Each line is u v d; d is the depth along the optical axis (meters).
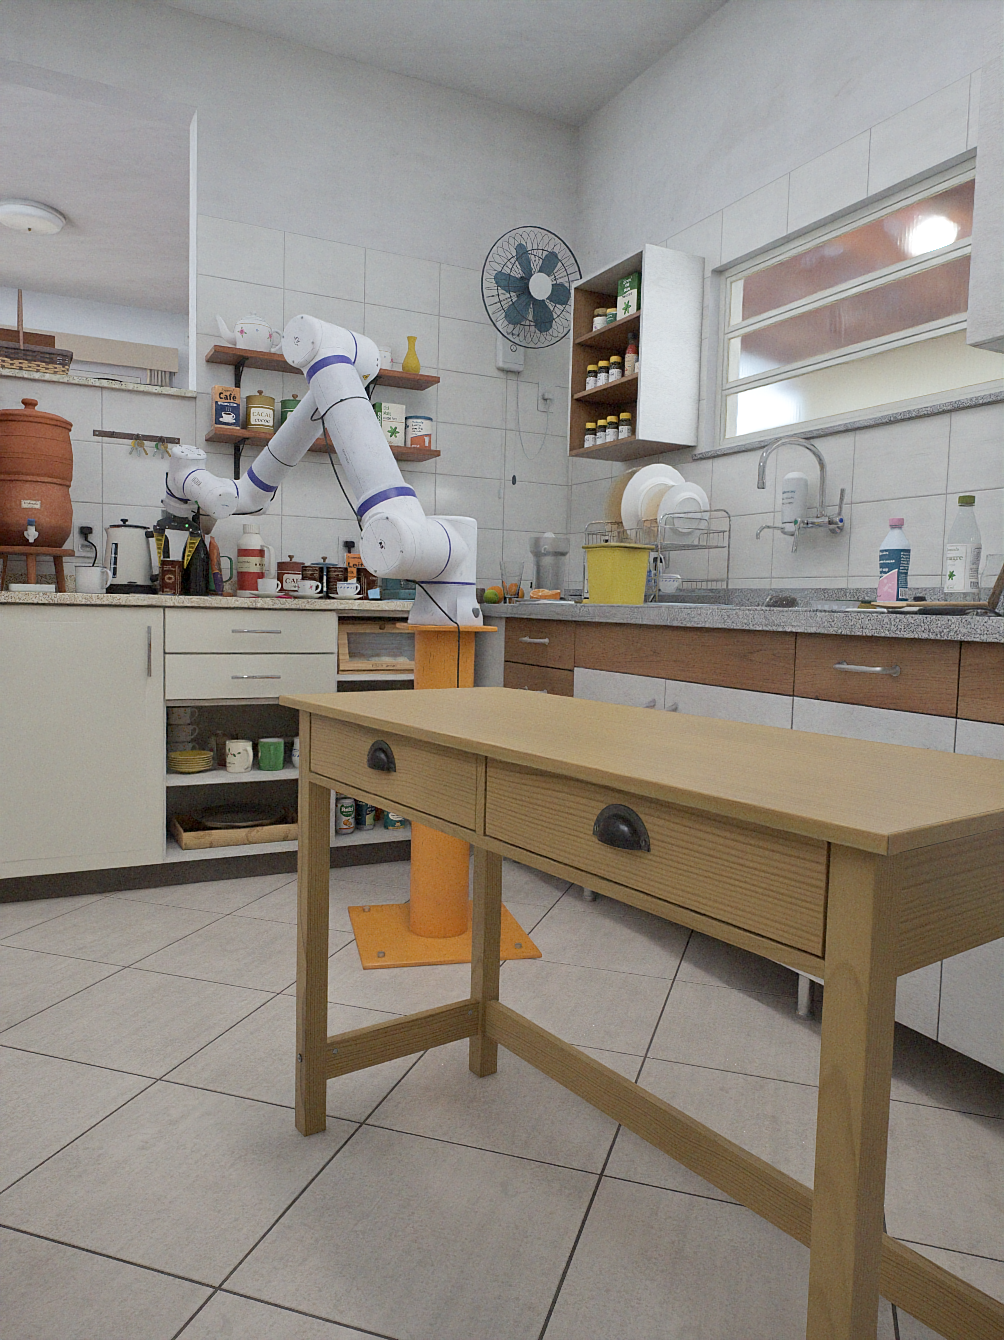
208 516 3.144
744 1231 1.374
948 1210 1.434
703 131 3.152
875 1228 0.760
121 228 5.049
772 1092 1.772
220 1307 1.200
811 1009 2.090
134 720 2.792
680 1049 1.935
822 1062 0.765
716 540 3.107
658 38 3.242
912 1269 1.103
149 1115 1.639
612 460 3.555
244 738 3.408
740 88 2.989
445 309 3.646
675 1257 1.315
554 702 1.561
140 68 3.107
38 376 3.017
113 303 6.356
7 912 2.656
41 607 2.660
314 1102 1.590
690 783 0.868
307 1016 1.571
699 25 3.164
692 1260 1.310
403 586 3.489
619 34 3.225
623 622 2.536
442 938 2.503
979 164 1.894
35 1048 1.869
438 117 3.579
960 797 0.834
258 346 3.203
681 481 3.002
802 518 2.638
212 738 3.235
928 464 2.380
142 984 2.189
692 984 2.272
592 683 2.730
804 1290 1.257
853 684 1.873
